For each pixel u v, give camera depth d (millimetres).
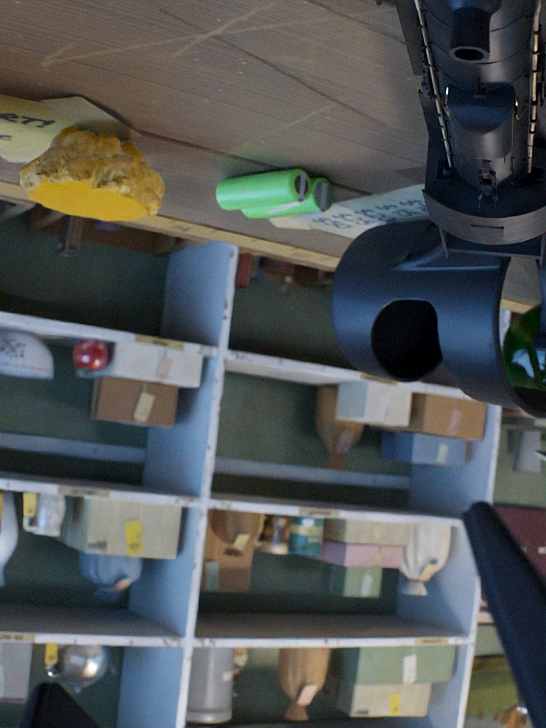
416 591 2622
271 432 2677
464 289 403
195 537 2184
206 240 2224
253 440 2649
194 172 436
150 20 274
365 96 318
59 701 109
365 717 2826
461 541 2666
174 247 2346
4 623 2041
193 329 2335
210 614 2518
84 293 2417
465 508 2672
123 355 2127
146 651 2321
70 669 2135
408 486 2887
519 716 3129
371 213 468
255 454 2651
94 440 2425
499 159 236
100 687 2419
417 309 506
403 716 2751
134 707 2339
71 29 285
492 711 3067
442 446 2599
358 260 456
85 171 360
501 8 157
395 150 371
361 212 469
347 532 2424
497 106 193
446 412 2567
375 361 458
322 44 280
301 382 2681
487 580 89
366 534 2449
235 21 270
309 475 2717
